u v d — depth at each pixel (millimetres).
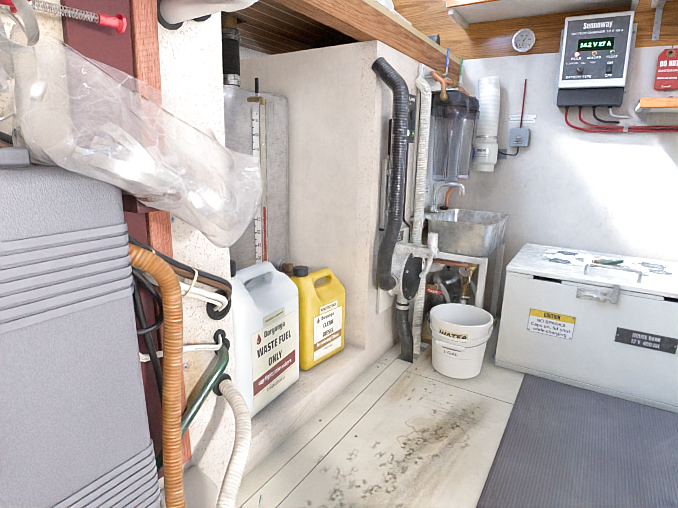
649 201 1405
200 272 653
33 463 371
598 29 1317
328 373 1145
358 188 1193
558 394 1186
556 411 1105
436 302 1676
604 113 1428
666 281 1138
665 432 1009
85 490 417
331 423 1053
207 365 732
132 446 463
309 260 1346
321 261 1320
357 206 1207
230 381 760
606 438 993
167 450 552
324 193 1262
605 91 1359
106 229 400
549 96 1513
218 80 659
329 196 1254
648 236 1427
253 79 1326
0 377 339
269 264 1018
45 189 350
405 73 1246
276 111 1231
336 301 1192
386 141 1203
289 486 846
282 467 901
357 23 972
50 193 354
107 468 439
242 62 1338
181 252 650
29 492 370
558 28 1451
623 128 1397
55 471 390
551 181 1568
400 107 1060
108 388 428
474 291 1626
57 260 365
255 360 900
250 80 1334
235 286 872
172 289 527
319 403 1098
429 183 1529
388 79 1061
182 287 617
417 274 1318
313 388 1070
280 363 991
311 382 1098
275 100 1220
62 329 379
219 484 804
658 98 1202
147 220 579
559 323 1219
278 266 1346
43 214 351
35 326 358
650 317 1086
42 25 438
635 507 785
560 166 1541
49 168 360
